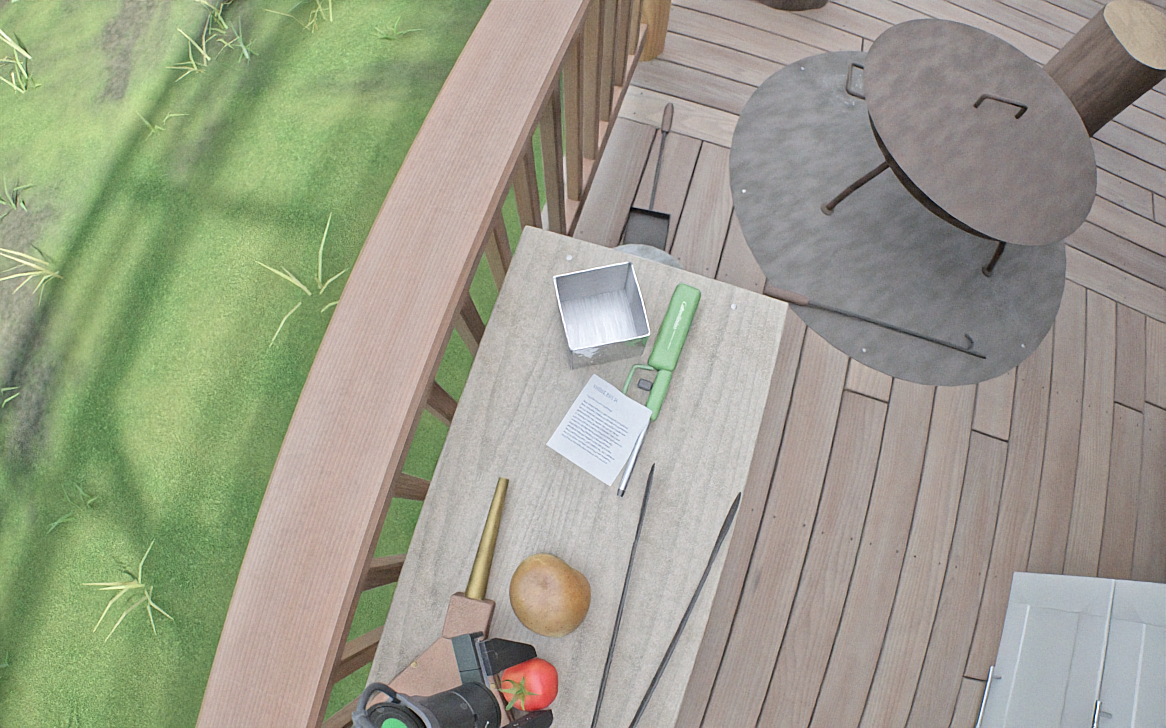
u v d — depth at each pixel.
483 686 0.540
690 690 1.421
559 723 0.647
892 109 1.315
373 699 0.613
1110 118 1.711
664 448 0.724
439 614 0.673
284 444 0.597
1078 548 1.516
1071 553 1.512
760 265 1.682
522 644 0.617
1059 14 2.027
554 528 0.699
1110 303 1.707
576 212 1.524
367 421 0.604
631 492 0.711
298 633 0.552
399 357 0.620
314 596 0.562
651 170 1.747
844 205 1.738
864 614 1.471
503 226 0.906
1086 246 1.755
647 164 1.752
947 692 1.421
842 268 1.688
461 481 0.709
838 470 1.557
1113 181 1.829
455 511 0.701
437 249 0.649
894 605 1.478
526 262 0.774
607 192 1.725
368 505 0.585
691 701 1.414
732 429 0.731
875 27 1.935
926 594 1.484
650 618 0.678
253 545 0.571
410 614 0.671
